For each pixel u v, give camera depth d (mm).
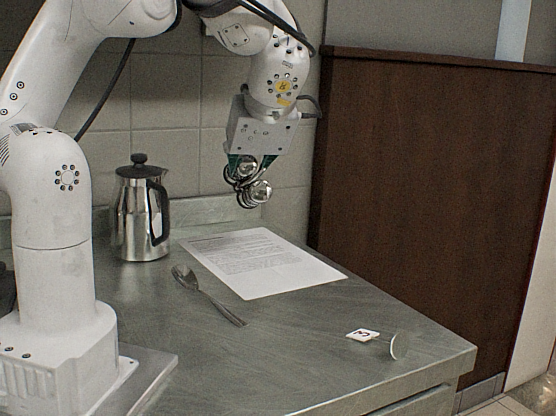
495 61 1466
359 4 1238
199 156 1152
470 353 737
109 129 1035
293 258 1024
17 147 491
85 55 617
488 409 1933
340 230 1355
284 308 826
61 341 530
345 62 1218
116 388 581
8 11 882
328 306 841
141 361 639
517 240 1795
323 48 1211
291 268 977
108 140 1040
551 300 2025
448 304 1687
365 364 688
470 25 1446
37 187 483
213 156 1169
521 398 2003
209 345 710
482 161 1575
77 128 1002
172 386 618
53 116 608
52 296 519
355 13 1240
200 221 1175
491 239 1711
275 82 711
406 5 1311
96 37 599
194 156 1146
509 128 1600
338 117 1252
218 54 1108
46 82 587
